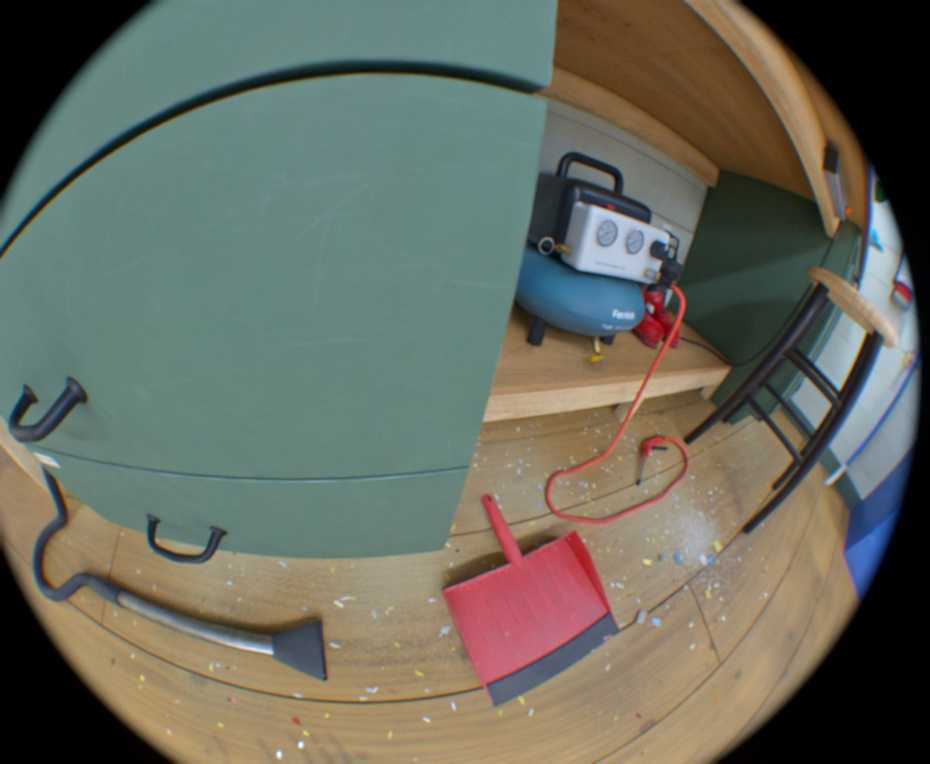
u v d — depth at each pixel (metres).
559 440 0.603
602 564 0.372
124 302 0.056
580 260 0.406
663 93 0.277
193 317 0.071
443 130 0.055
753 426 0.654
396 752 0.122
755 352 0.554
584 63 0.295
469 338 0.102
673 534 0.396
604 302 0.437
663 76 0.215
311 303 0.080
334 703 0.176
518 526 0.440
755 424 0.663
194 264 0.060
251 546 0.232
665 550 0.372
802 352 0.339
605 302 0.437
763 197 0.377
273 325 0.082
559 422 0.648
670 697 0.130
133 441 0.099
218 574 0.287
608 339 0.612
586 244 0.386
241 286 0.070
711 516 0.411
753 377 0.399
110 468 0.110
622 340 0.654
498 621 0.303
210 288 0.067
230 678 0.154
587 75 0.345
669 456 0.564
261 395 0.100
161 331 0.069
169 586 0.229
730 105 0.166
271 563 0.334
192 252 0.058
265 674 0.183
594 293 0.440
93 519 0.227
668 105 0.316
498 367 0.508
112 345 0.063
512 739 0.142
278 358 0.090
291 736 0.108
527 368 0.513
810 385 0.560
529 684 0.217
